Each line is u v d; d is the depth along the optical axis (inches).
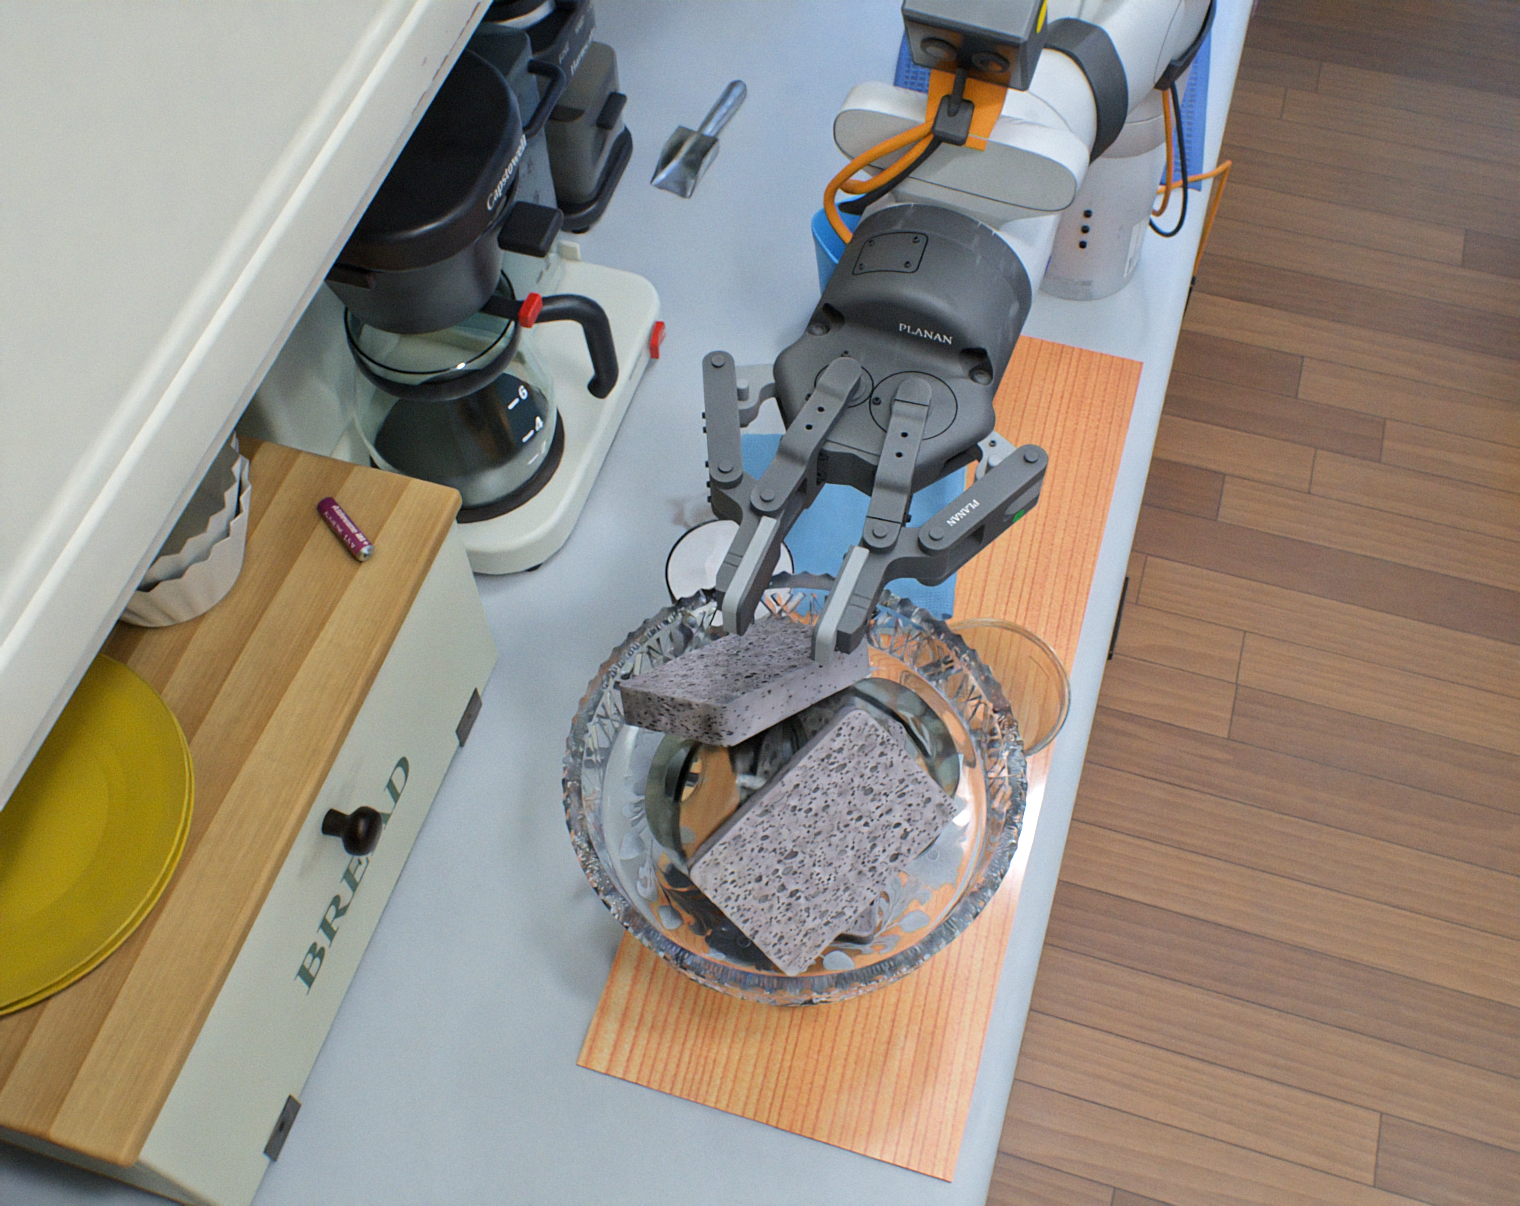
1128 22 25.19
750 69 51.71
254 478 33.86
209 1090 29.38
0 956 27.50
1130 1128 68.75
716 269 47.09
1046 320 45.92
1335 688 80.04
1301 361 91.29
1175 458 87.72
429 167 31.78
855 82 51.34
